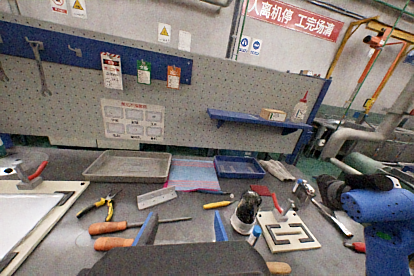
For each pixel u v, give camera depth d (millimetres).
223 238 120
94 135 772
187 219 545
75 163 716
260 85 801
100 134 775
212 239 493
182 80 719
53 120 709
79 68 638
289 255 488
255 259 89
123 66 654
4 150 675
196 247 94
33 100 661
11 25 542
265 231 539
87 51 611
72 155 766
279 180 876
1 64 562
